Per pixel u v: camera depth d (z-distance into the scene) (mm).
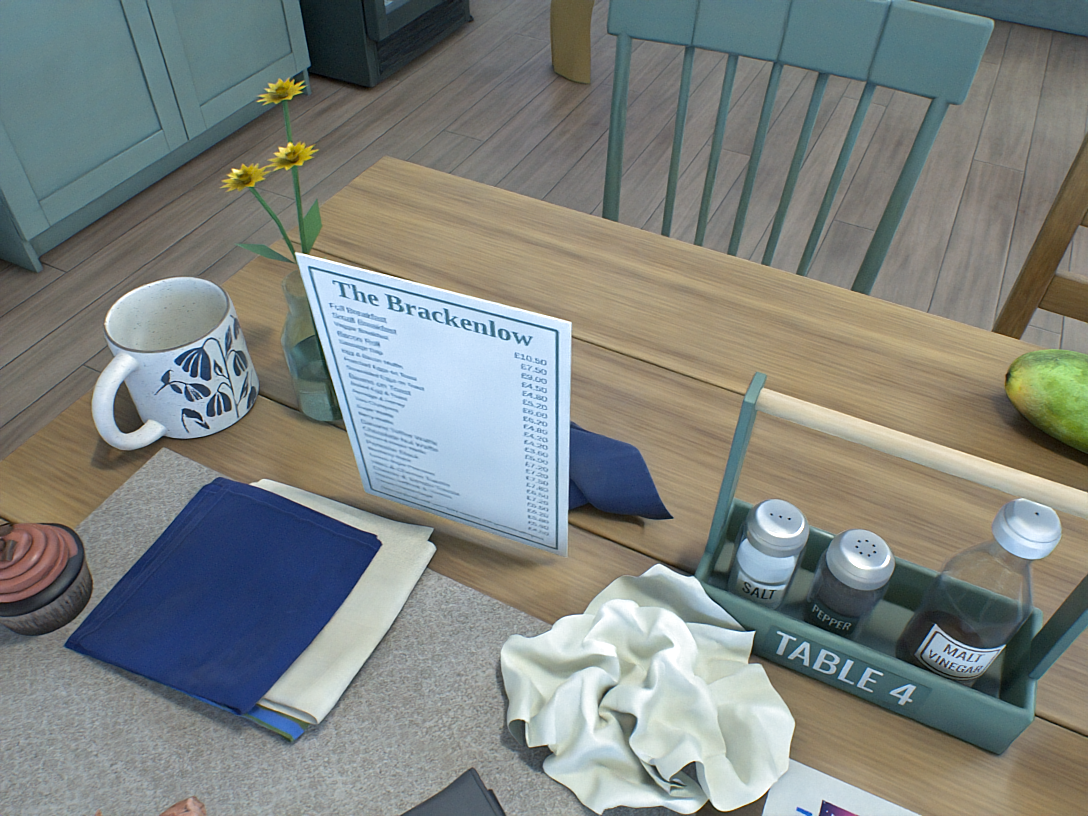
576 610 538
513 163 2360
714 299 758
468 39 2931
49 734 476
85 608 532
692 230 2147
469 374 452
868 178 2335
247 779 461
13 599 490
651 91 2677
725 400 670
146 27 2007
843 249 2100
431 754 472
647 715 462
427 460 530
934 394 678
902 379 690
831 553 475
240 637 505
